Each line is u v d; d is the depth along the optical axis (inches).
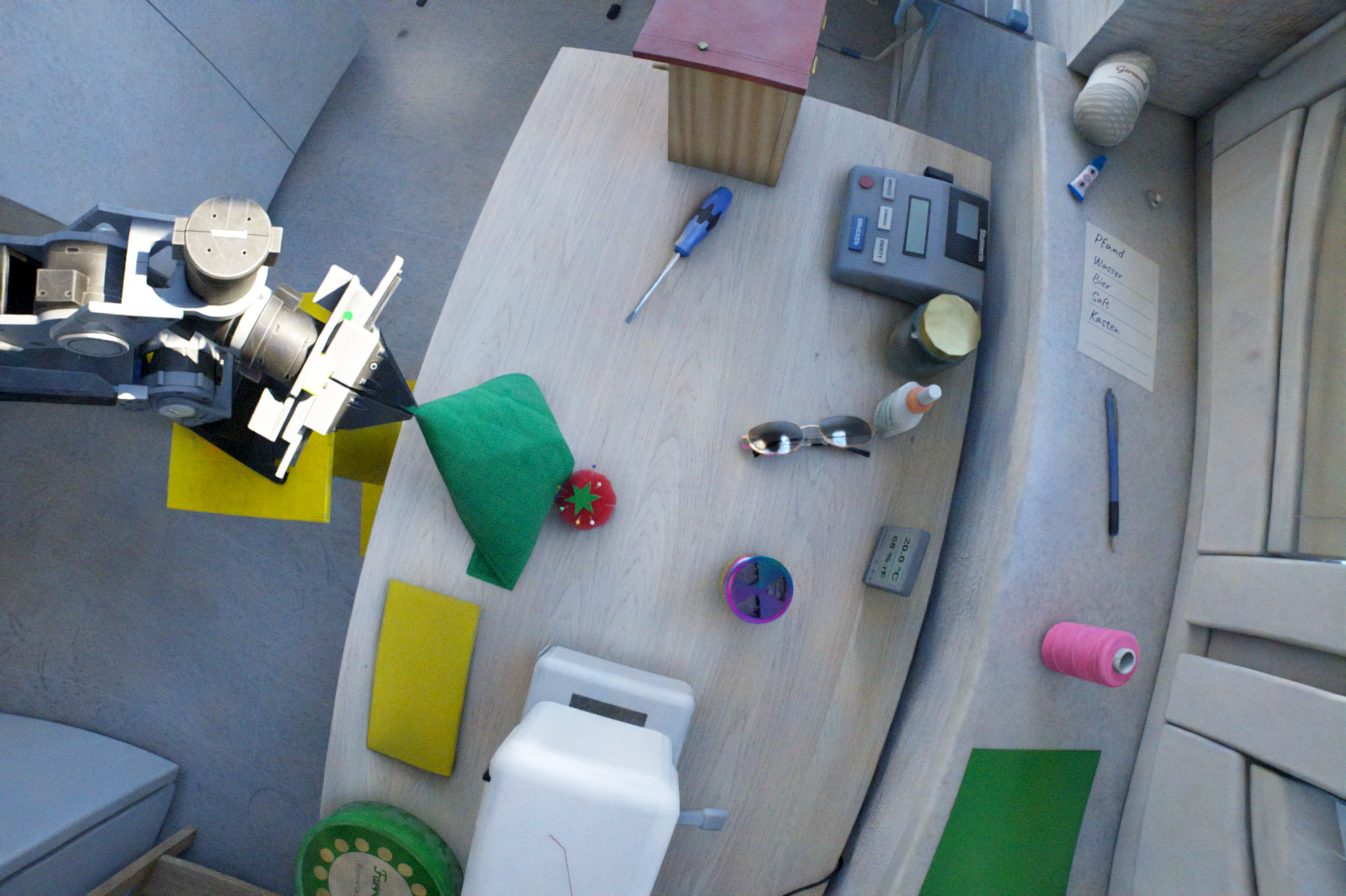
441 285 57.17
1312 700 11.80
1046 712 16.75
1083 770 16.29
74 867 40.78
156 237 11.98
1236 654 14.08
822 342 25.86
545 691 20.73
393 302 56.92
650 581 24.36
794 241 26.55
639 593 24.28
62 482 53.77
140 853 45.73
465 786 22.92
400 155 59.55
